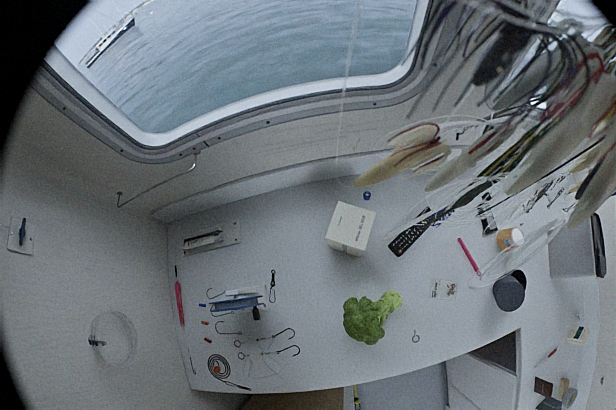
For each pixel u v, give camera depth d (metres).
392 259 0.624
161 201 0.529
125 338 0.362
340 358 0.580
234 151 0.440
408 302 0.602
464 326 0.584
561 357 0.532
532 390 0.520
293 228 0.645
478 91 0.332
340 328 0.595
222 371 0.574
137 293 0.459
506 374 0.633
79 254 0.253
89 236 0.292
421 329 0.588
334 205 0.653
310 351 0.585
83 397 0.136
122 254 0.419
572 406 0.457
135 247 0.480
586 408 0.347
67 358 0.140
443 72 0.290
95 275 0.303
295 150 0.503
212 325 0.600
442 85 0.327
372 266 0.622
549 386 0.433
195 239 0.635
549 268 0.602
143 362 0.399
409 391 1.368
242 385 0.567
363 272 0.619
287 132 0.428
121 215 0.423
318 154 0.542
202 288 0.620
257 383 0.568
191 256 0.638
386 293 0.575
